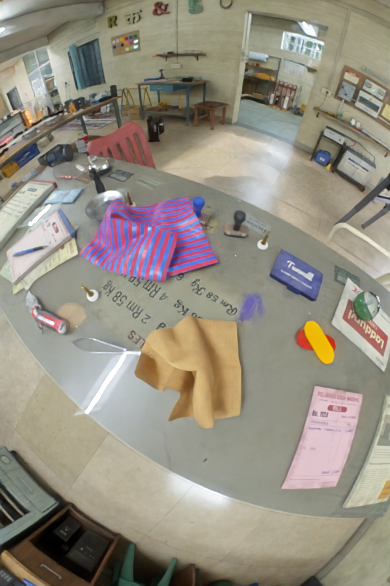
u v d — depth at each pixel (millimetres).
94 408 294
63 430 913
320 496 211
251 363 337
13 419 878
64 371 317
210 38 1264
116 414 293
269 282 404
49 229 437
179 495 789
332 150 2077
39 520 367
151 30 1233
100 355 335
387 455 216
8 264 409
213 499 778
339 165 2031
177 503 761
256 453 269
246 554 520
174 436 283
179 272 395
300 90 2999
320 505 199
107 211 389
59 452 840
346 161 1907
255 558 486
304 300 389
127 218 411
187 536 630
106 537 525
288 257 408
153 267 371
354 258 1507
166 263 377
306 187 1900
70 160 608
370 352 332
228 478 249
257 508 731
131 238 398
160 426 289
